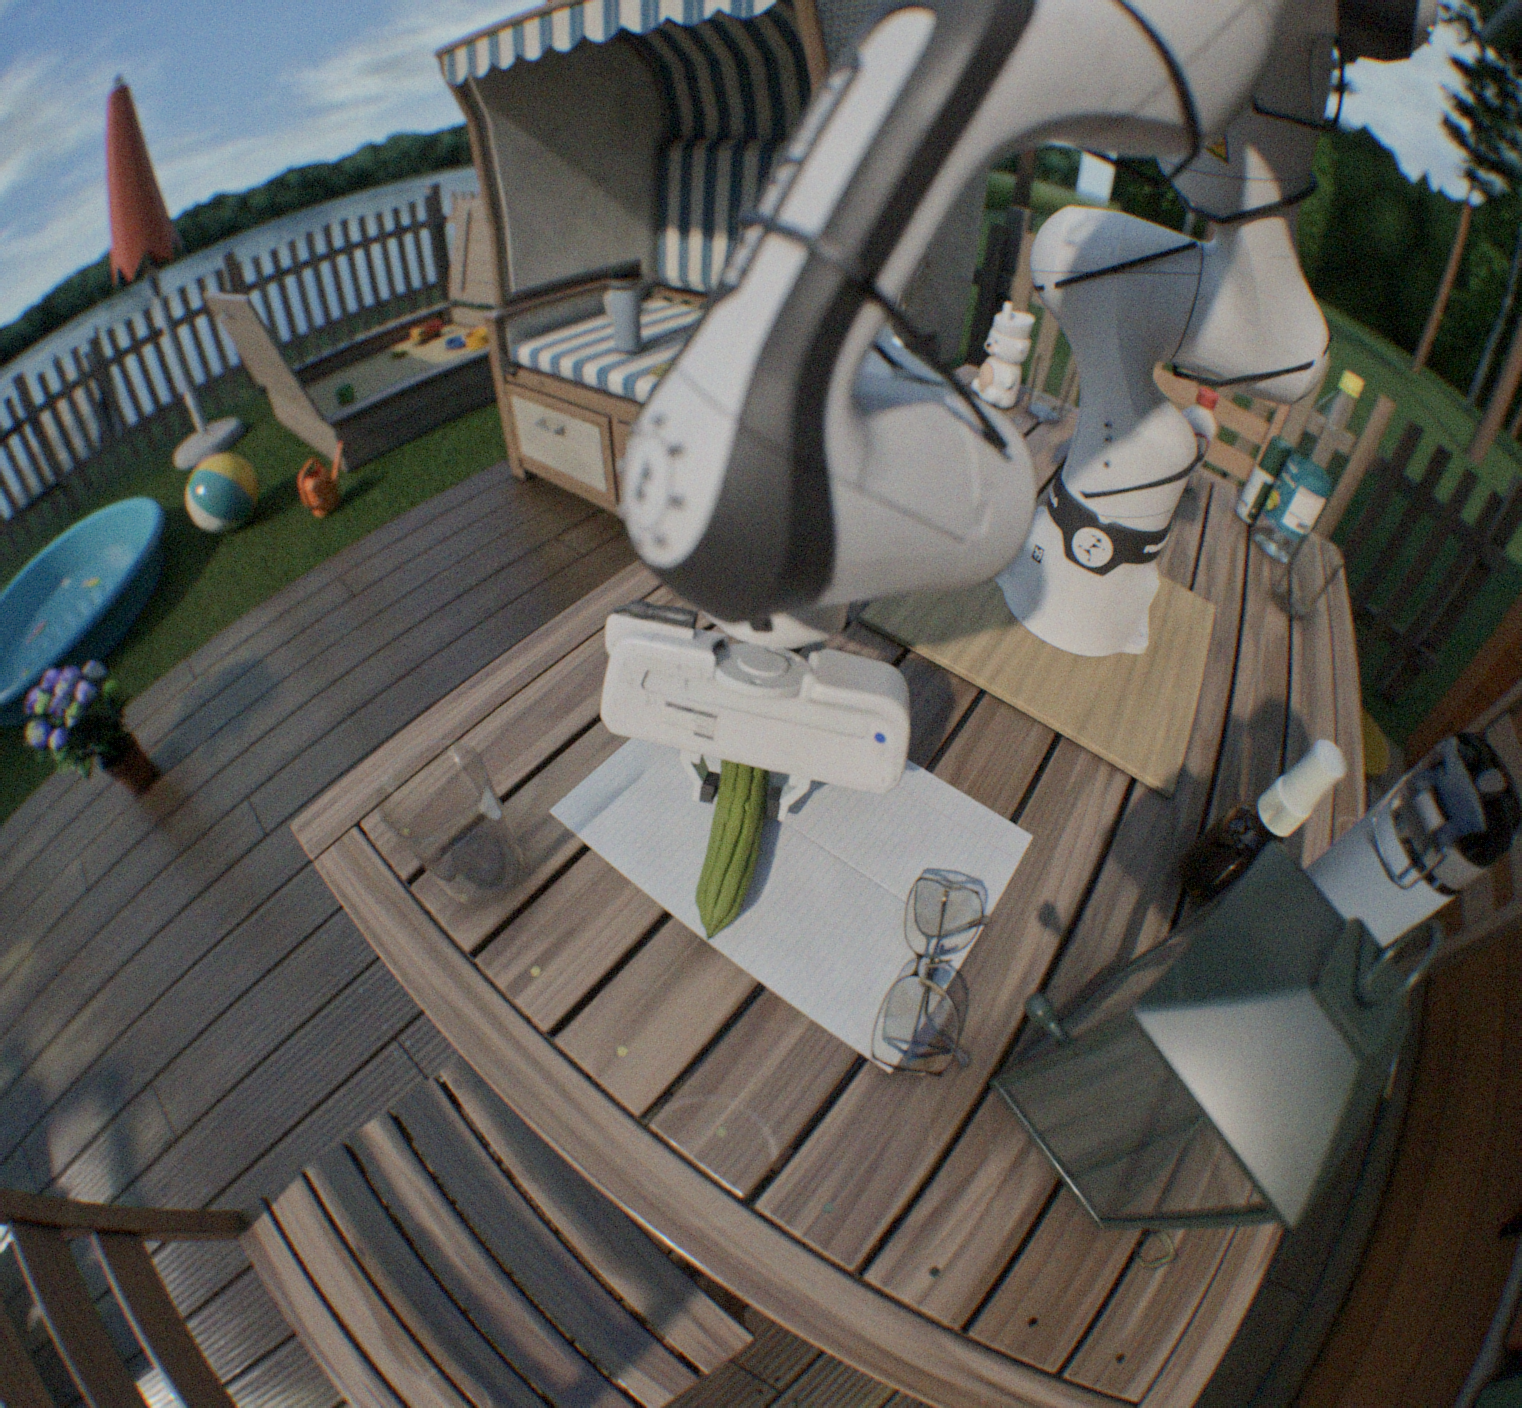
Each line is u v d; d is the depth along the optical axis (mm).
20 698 1278
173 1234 308
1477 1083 555
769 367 168
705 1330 416
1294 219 233
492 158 1329
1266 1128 157
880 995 382
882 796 480
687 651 390
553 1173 515
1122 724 519
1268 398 356
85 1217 218
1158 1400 174
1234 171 221
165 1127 744
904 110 119
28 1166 534
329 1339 344
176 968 970
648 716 417
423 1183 489
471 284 2967
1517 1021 525
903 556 227
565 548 1875
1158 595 645
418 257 3368
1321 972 165
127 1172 647
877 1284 262
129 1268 222
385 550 1885
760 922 414
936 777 492
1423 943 1005
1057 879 434
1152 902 418
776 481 181
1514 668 948
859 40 122
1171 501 457
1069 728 515
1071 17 91
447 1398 329
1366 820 258
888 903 424
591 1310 422
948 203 139
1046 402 1019
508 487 2115
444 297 3718
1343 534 2346
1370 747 1202
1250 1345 507
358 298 3226
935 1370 221
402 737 502
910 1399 584
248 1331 519
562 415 1752
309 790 1294
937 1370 221
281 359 1736
